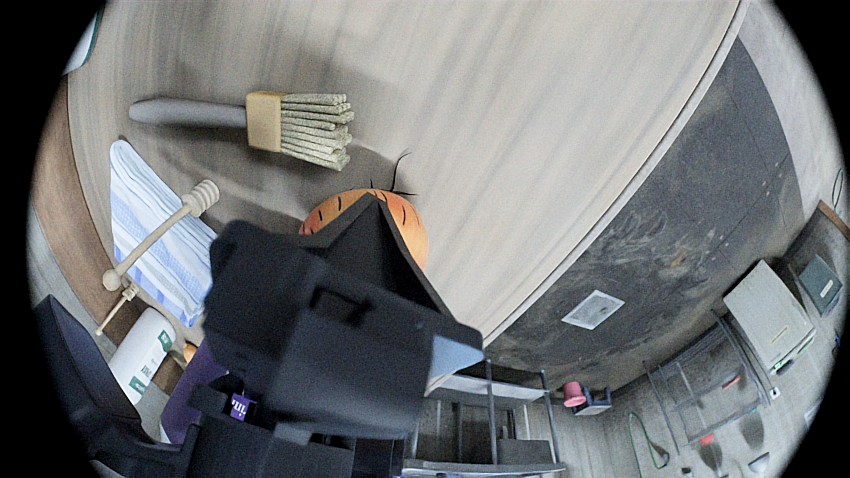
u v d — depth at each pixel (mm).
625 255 1299
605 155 139
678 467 1422
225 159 148
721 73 644
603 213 164
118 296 264
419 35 107
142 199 141
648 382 2251
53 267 119
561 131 133
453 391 1962
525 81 119
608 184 150
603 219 168
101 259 217
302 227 121
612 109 122
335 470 58
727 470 950
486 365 1972
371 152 147
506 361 2034
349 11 99
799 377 718
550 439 2182
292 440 53
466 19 102
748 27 447
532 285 209
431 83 122
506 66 115
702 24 78
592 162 143
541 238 180
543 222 171
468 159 148
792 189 858
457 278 207
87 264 186
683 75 101
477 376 2225
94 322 213
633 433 2101
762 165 839
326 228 69
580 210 164
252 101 111
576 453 2126
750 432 955
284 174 156
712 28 77
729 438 1121
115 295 256
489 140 140
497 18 100
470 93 125
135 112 103
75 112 95
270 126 120
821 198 803
